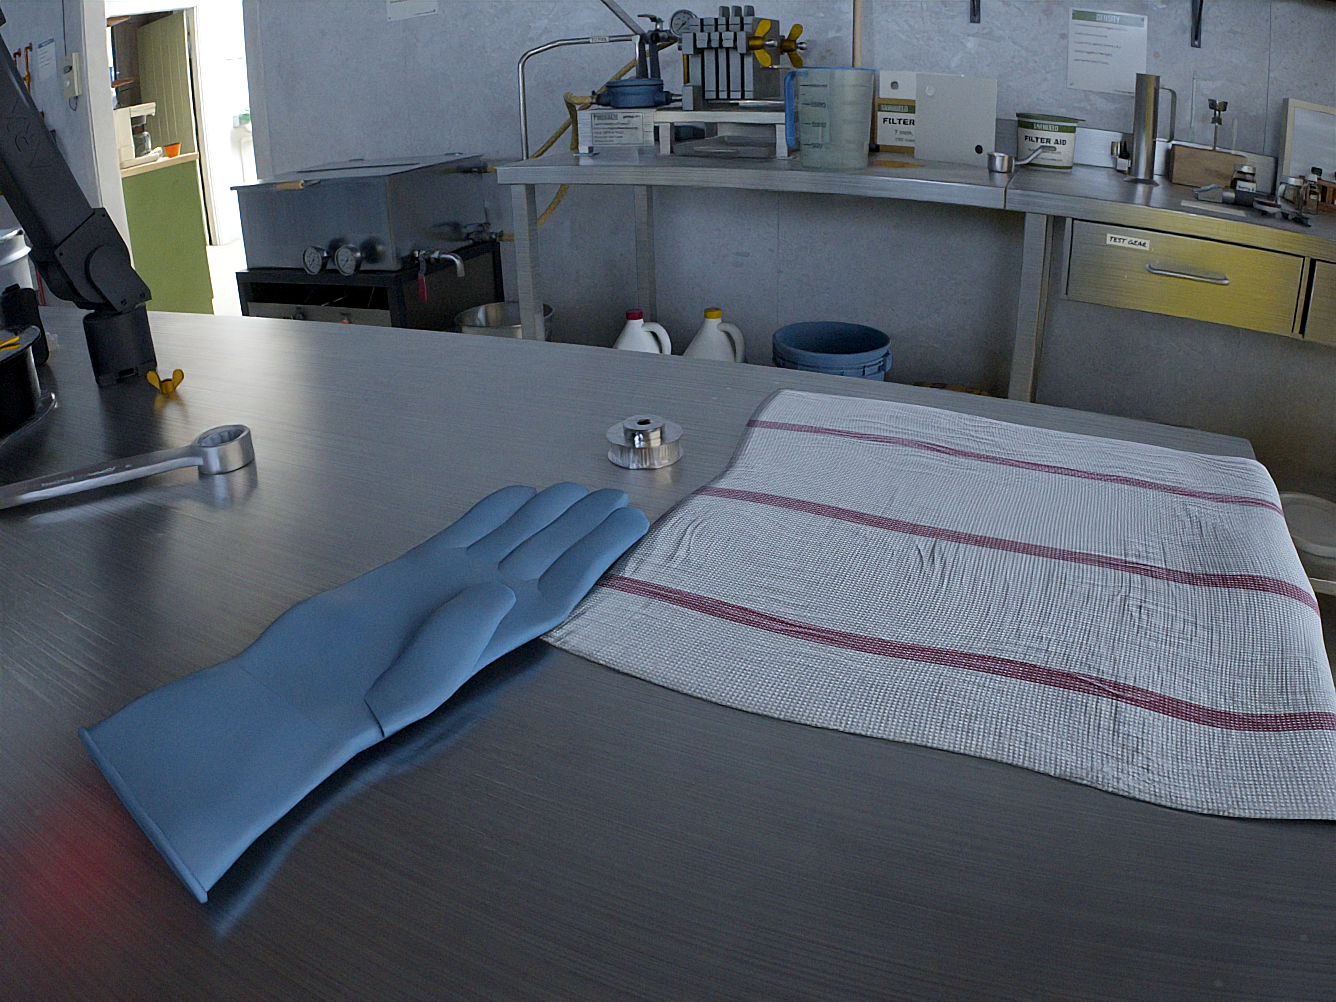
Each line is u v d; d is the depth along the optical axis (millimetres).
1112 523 419
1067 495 447
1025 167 1746
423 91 2574
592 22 2276
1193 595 357
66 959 195
